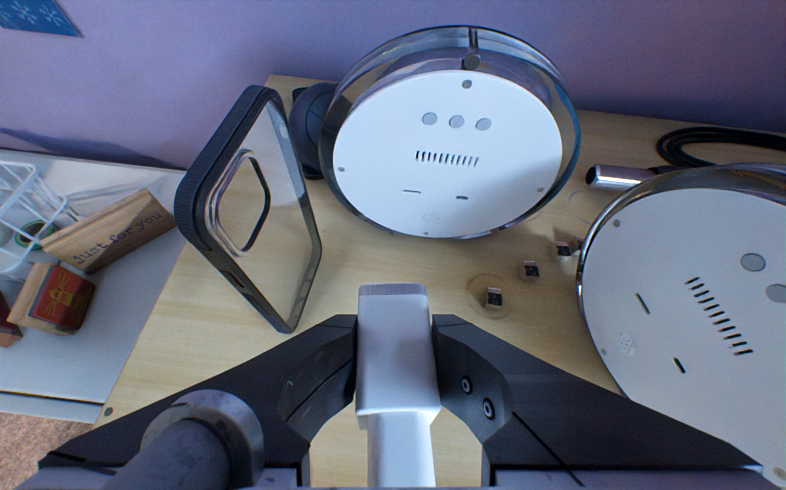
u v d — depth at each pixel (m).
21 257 0.382
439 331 0.107
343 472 0.210
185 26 0.381
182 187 0.112
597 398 0.067
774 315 0.144
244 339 0.249
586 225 0.321
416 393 0.101
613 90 0.391
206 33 0.385
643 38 0.340
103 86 0.468
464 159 0.226
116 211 0.397
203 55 0.410
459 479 0.212
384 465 0.091
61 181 0.499
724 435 0.173
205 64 0.420
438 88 0.171
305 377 0.086
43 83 0.475
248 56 0.404
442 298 0.274
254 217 0.305
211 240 0.122
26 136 0.580
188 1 0.357
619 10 0.321
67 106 0.508
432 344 0.114
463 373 0.098
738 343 0.168
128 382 0.230
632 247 0.210
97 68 0.443
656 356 0.205
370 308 0.119
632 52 0.353
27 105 0.515
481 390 0.088
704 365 0.177
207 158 0.120
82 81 0.464
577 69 0.375
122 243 0.427
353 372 0.110
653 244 0.196
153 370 0.235
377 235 0.302
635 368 0.222
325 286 0.274
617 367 0.238
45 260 0.430
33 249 0.428
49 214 0.466
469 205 0.254
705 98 0.388
